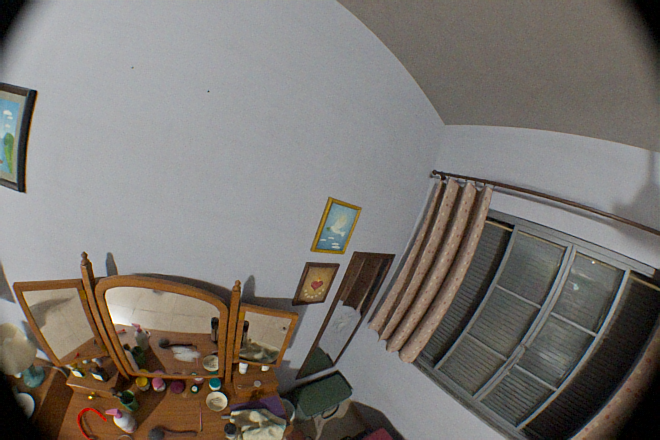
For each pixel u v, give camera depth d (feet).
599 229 0.835
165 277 1.453
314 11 1.449
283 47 1.480
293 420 2.760
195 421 1.027
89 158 0.725
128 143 0.965
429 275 3.014
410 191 3.484
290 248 2.299
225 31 1.103
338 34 1.724
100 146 0.779
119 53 0.589
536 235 1.845
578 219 1.183
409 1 1.194
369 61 2.097
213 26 1.015
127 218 1.106
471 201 2.779
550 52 0.662
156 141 1.135
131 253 1.176
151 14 0.595
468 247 2.483
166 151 1.221
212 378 1.796
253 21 1.194
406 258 3.957
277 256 2.223
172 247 1.458
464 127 3.262
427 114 3.179
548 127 1.608
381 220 3.190
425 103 3.056
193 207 1.514
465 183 2.838
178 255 1.512
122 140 0.917
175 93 1.097
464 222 2.820
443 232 3.208
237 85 1.402
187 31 0.900
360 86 2.155
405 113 2.792
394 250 3.785
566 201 1.273
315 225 2.416
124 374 0.874
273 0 1.171
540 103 1.381
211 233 1.685
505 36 0.941
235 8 1.029
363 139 2.447
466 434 1.212
